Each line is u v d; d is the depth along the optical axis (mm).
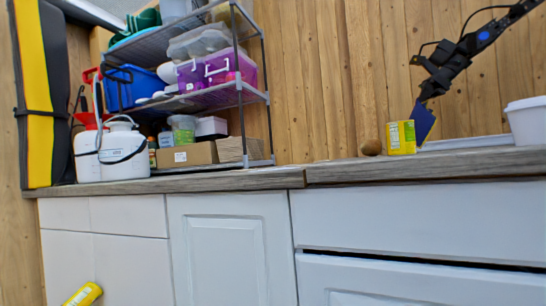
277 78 1209
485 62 860
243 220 580
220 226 607
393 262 448
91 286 804
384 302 451
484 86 864
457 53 714
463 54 735
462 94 892
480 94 869
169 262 691
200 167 1025
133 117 1403
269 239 545
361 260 469
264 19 1227
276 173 508
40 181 983
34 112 986
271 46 1216
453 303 400
